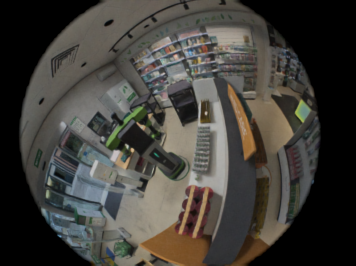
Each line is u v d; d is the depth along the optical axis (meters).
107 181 1.081
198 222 0.326
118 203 1.751
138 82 3.044
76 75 0.978
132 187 1.950
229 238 0.121
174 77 2.578
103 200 1.966
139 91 3.448
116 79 2.598
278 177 0.664
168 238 0.310
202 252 0.158
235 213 0.186
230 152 0.348
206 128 0.815
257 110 1.660
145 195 1.698
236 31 0.665
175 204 1.367
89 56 0.807
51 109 0.748
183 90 1.652
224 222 0.182
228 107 0.502
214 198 0.498
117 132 0.757
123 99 2.400
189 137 2.192
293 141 0.486
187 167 1.758
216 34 1.004
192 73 2.123
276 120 1.188
